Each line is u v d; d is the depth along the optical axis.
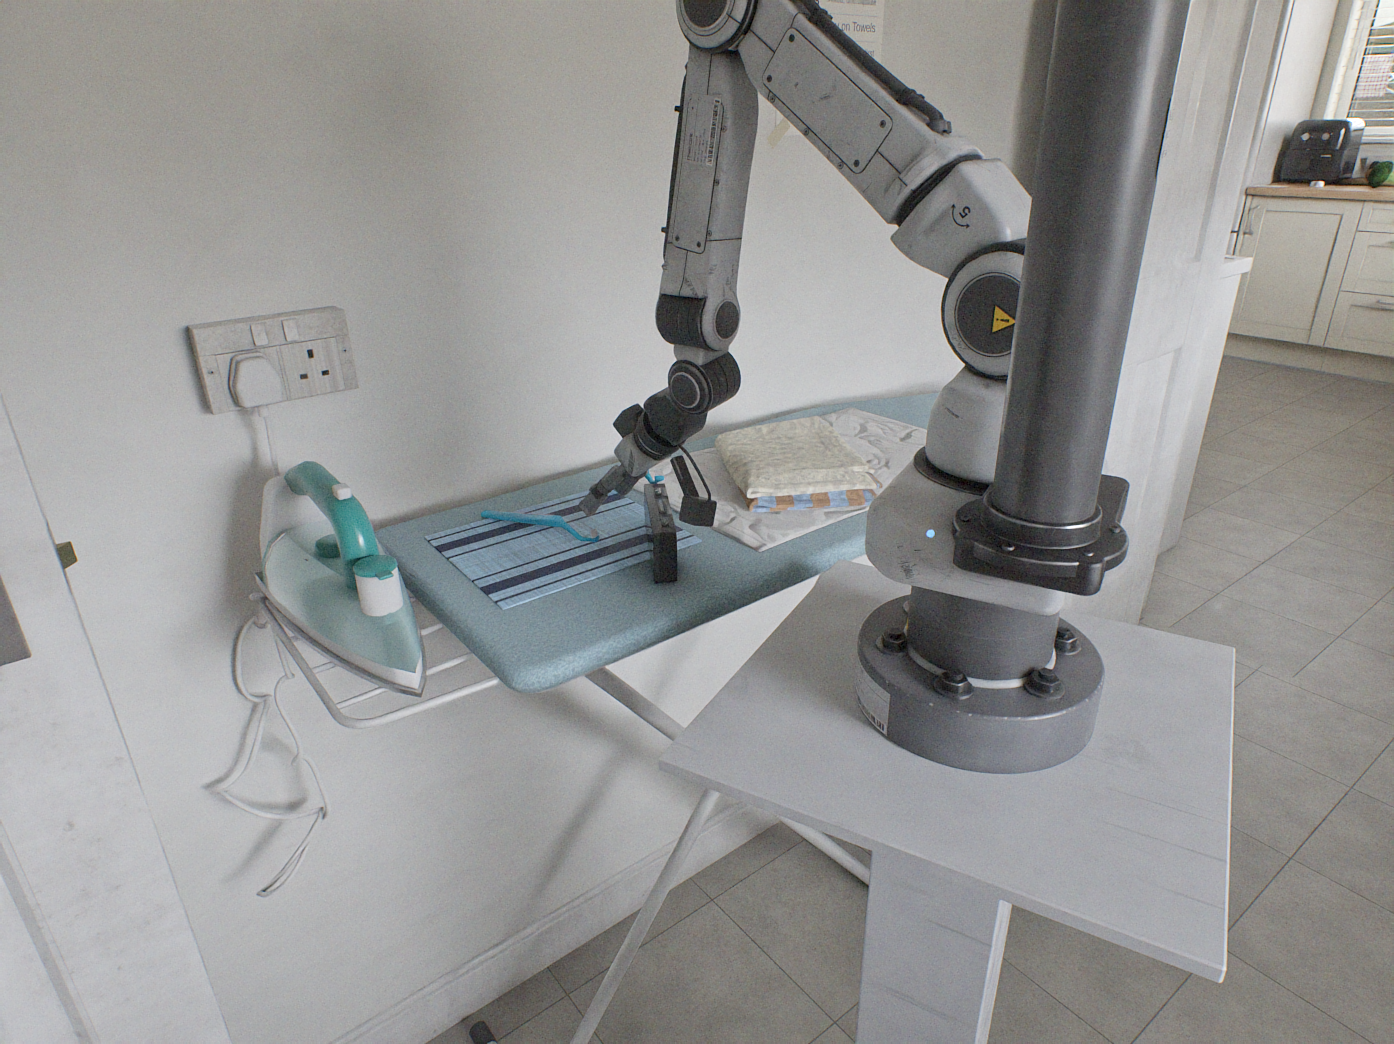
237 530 0.961
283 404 0.948
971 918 0.669
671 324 0.690
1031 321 0.422
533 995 1.436
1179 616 2.462
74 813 0.778
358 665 0.760
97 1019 0.853
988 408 0.520
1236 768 1.893
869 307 1.473
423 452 1.065
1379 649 2.294
